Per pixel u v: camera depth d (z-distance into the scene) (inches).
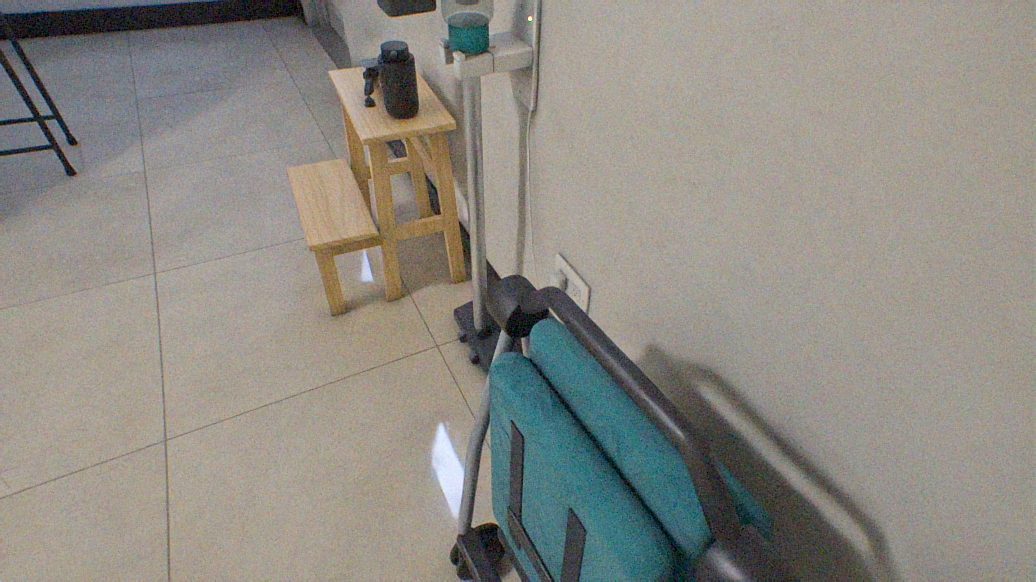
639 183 33.93
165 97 100.88
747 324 29.22
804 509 29.67
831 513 28.17
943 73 18.90
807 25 22.31
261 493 47.60
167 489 48.19
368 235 56.81
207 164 85.30
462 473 48.45
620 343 41.30
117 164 84.92
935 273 20.68
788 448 29.31
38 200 78.15
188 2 123.48
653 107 31.05
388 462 49.30
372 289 65.41
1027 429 19.79
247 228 74.00
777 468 30.47
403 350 58.54
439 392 54.59
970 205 19.21
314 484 48.01
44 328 61.48
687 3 27.17
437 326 61.00
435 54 59.72
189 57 113.49
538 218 47.96
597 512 22.85
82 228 73.84
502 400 27.87
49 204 77.52
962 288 20.10
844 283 23.78
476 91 41.25
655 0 28.96
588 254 41.86
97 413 53.71
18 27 116.06
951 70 18.71
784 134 24.31
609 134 35.34
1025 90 17.34
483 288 53.07
